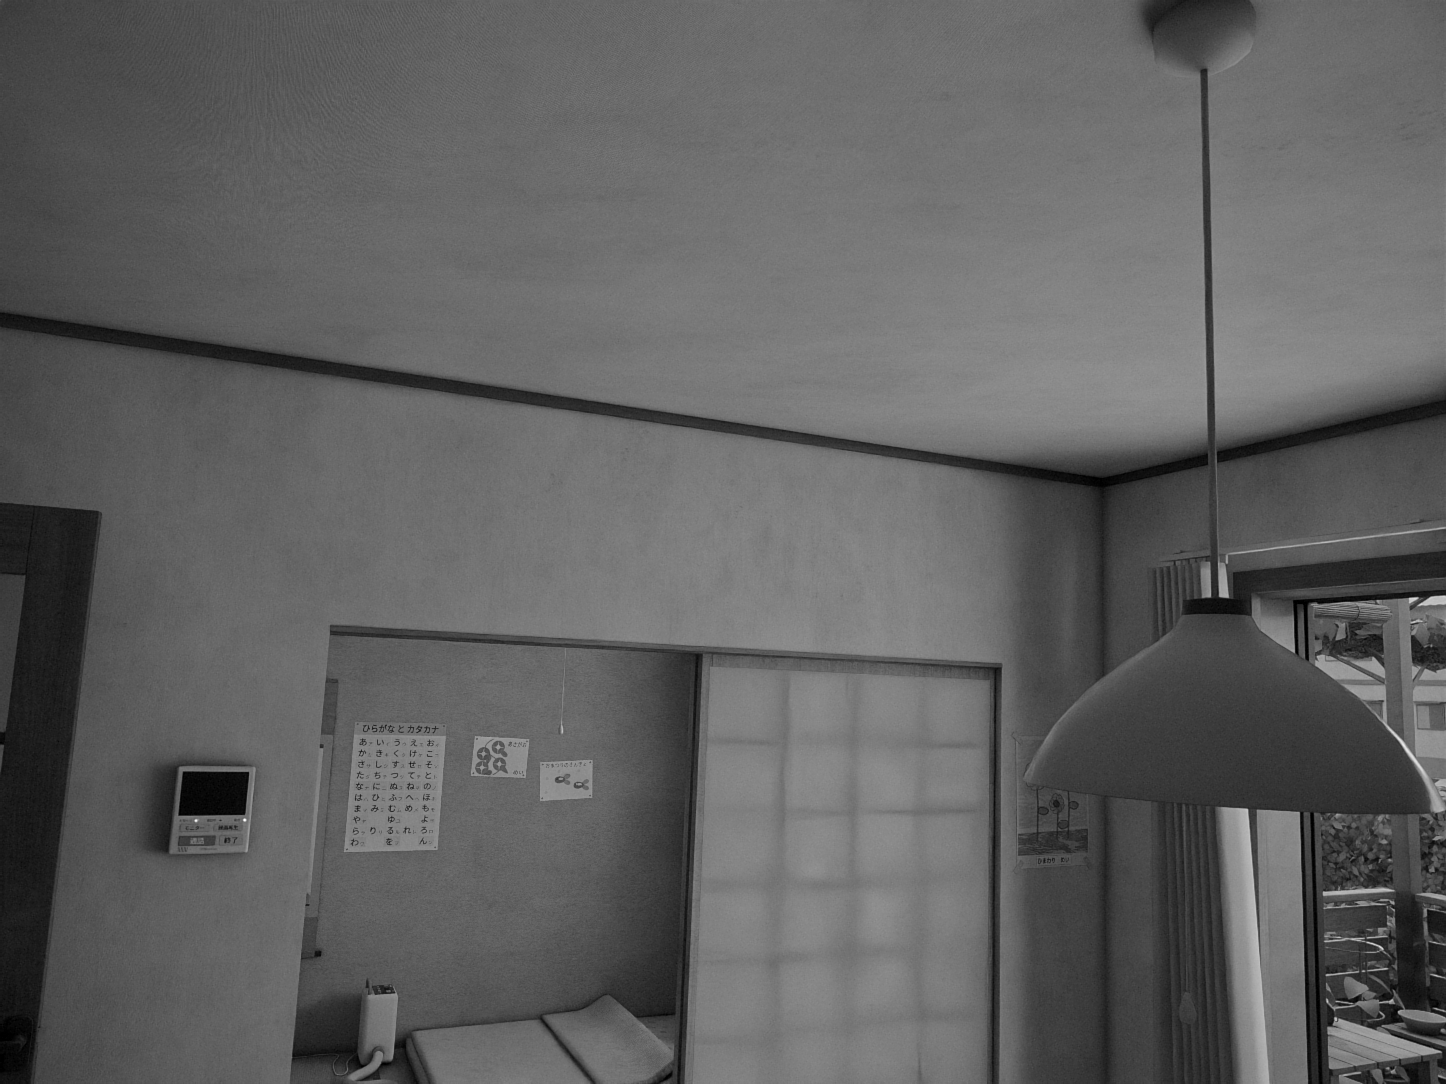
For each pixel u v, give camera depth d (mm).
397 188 1664
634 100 1388
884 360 2422
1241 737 933
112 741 2341
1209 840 2911
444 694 5505
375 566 2607
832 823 3077
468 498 2718
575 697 5787
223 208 1761
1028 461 3383
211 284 2110
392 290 2104
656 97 1379
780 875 2992
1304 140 1421
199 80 1381
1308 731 933
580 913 5675
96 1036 2272
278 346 2495
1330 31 1192
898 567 3230
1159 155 1474
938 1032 3148
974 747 3307
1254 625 1070
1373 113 1351
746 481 3049
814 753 3076
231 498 2490
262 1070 2393
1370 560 2696
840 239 1787
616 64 1309
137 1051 2300
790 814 3025
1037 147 1466
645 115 1423
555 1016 5465
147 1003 2316
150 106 1450
